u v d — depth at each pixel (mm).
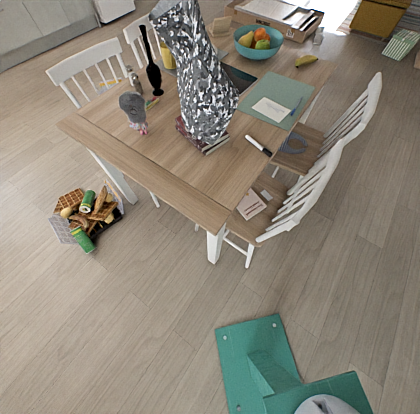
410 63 2448
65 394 995
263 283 1247
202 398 993
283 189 1038
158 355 1072
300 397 445
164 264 1294
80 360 1058
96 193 1537
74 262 1294
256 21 2762
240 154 763
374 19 2563
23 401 981
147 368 1046
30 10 2162
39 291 1212
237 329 1121
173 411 970
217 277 1261
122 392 1001
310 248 1355
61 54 2453
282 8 2827
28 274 1256
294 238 1386
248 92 942
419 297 1220
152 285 1235
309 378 1034
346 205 1513
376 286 1247
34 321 1139
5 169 1633
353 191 1572
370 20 2588
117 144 780
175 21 322
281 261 1312
